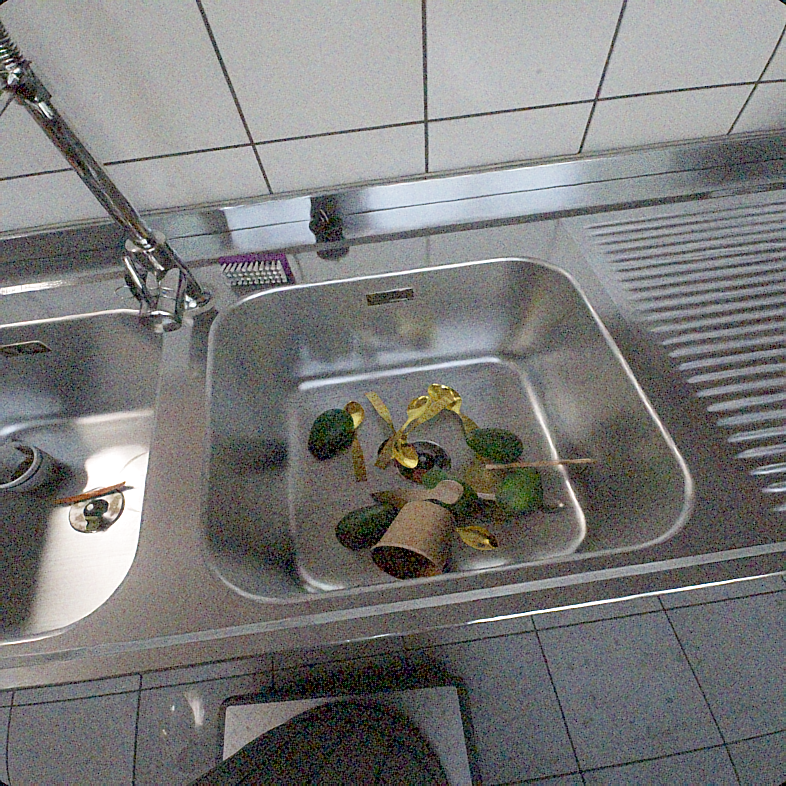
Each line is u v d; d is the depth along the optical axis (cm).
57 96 46.3
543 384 70.7
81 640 35.8
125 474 70.6
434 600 35.6
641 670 102.2
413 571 57.7
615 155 60.6
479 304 65.0
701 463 40.7
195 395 48.5
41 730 102.6
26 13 39.2
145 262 48.2
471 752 83.9
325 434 67.0
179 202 59.5
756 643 103.5
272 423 69.2
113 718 103.4
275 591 44.9
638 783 91.1
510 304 65.1
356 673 105.5
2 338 57.7
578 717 98.2
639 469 47.8
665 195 61.3
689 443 41.9
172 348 52.4
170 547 39.6
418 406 73.9
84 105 47.5
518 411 72.2
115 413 76.1
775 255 54.6
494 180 61.5
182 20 42.1
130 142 51.7
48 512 67.8
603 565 36.5
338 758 52.3
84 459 72.5
